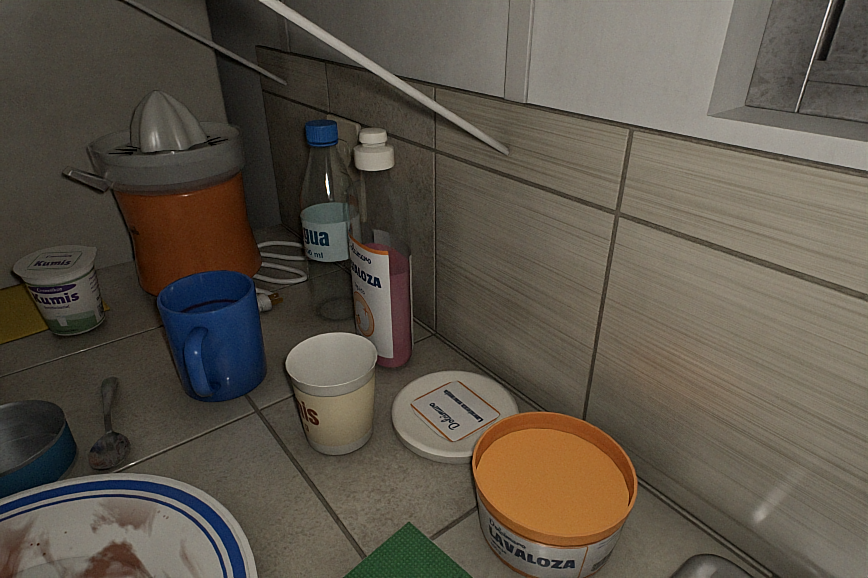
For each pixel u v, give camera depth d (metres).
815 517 0.333
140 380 0.545
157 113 0.609
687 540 0.390
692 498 0.400
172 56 0.732
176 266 0.644
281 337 0.608
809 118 0.312
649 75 0.342
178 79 0.746
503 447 0.408
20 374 0.556
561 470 0.393
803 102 0.318
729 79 0.322
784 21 0.314
